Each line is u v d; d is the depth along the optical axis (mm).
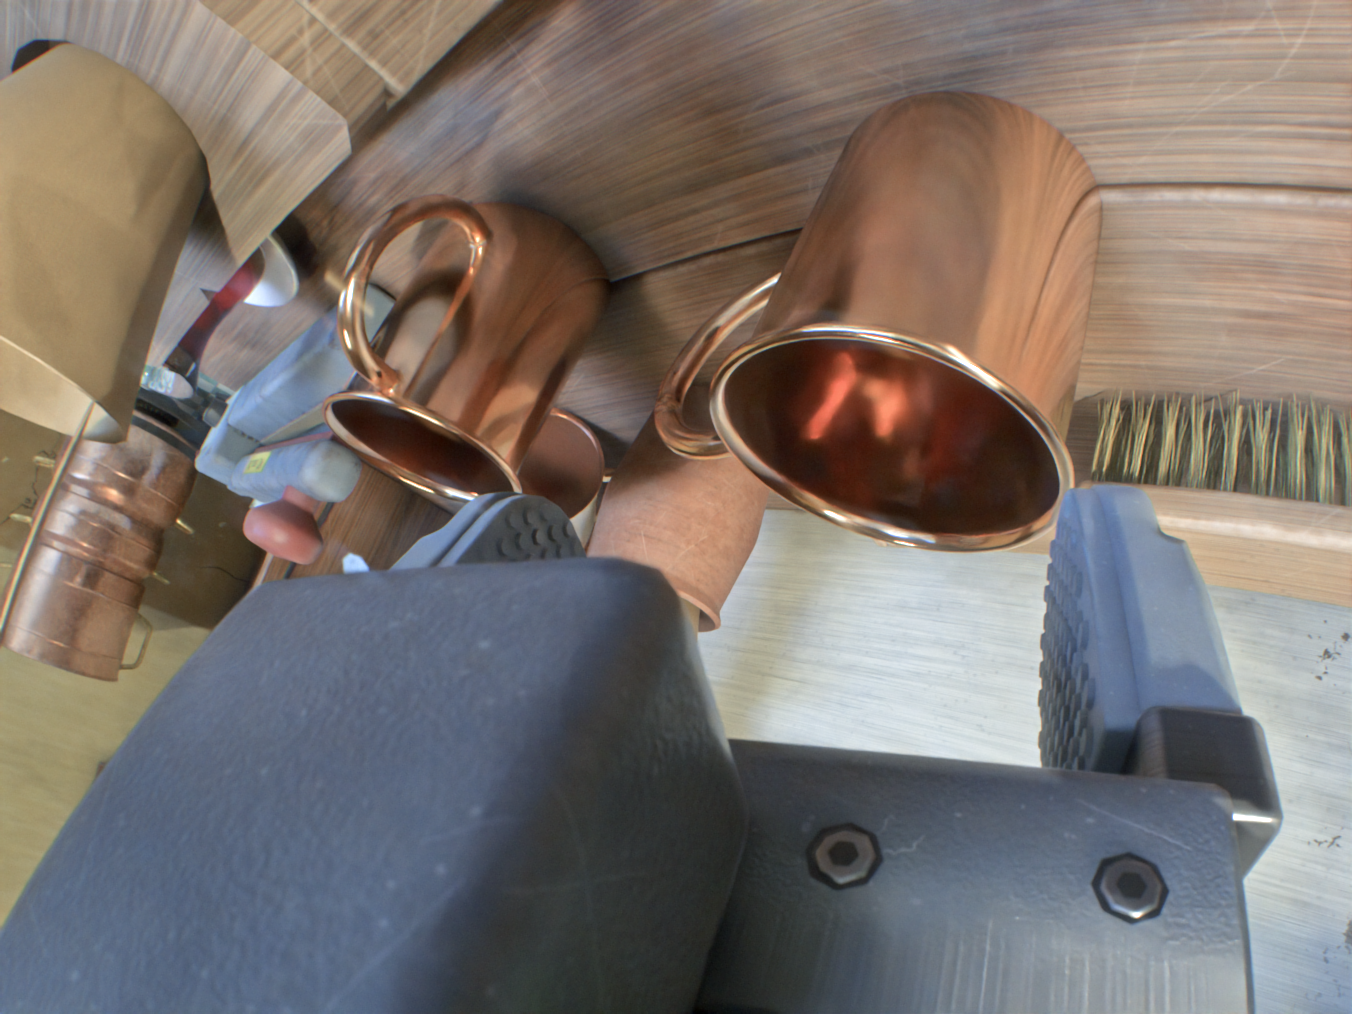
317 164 86
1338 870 217
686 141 167
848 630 372
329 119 75
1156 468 224
